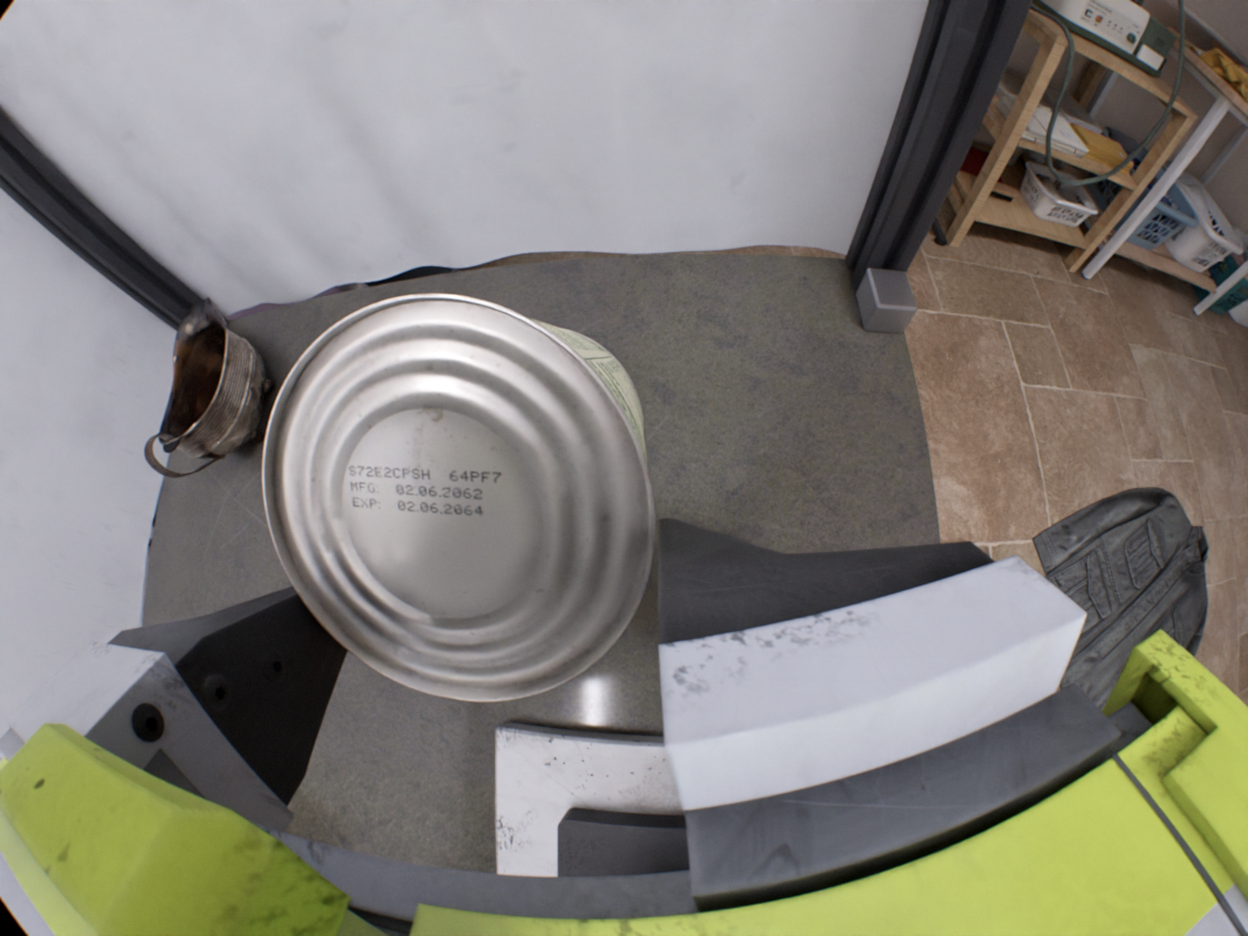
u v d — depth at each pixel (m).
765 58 0.159
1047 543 0.839
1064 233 0.972
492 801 0.193
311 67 0.143
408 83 0.167
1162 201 0.710
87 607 0.186
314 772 0.200
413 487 0.075
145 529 0.260
